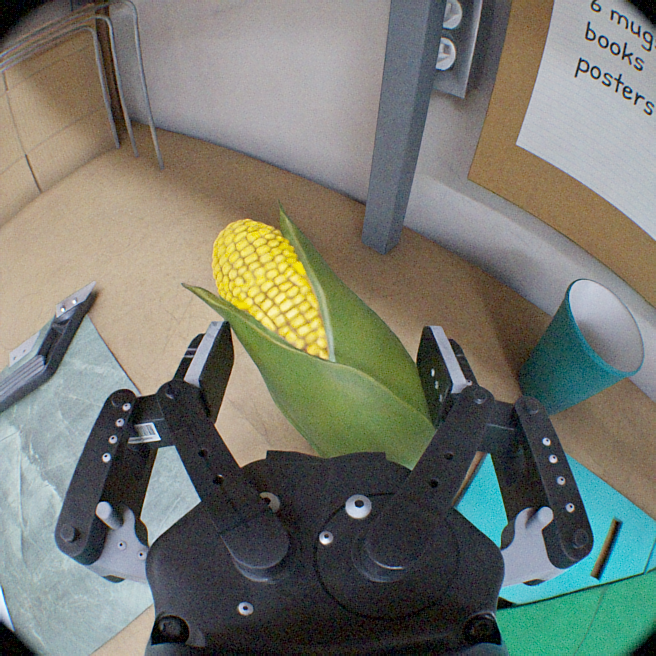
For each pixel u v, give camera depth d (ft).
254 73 1.140
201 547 0.188
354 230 1.144
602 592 0.416
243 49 1.061
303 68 1.000
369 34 0.760
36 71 0.812
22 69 0.711
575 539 0.173
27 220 1.235
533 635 0.390
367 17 0.711
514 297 1.010
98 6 0.526
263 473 0.248
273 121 1.295
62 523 0.168
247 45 1.034
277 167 1.396
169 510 0.595
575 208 0.634
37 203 1.332
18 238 1.145
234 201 1.229
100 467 0.224
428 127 0.908
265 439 0.722
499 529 0.573
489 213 0.979
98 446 0.242
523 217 0.900
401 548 0.174
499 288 1.028
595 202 0.582
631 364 0.551
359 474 0.252
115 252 1.056
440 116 0.853
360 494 0.236
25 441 0.614
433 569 0.181
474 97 0.737
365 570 0.181
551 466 0.242
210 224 1.143
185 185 1.310
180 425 0.277
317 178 1.387
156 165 1.446
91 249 1.068
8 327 0.835
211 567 0.176
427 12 0.446
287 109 1.200
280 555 0.169
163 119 1.819
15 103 0.835
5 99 0.748
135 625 0.414
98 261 1.029
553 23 0.343
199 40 1.128
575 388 0.614
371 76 0.884
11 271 1.004
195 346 0.399
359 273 1.025
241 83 1.223
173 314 0.906
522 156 0.650
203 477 0.219
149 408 0.309
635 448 0.691
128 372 0.790
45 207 1.292
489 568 0.176
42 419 0.663
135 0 1.028
